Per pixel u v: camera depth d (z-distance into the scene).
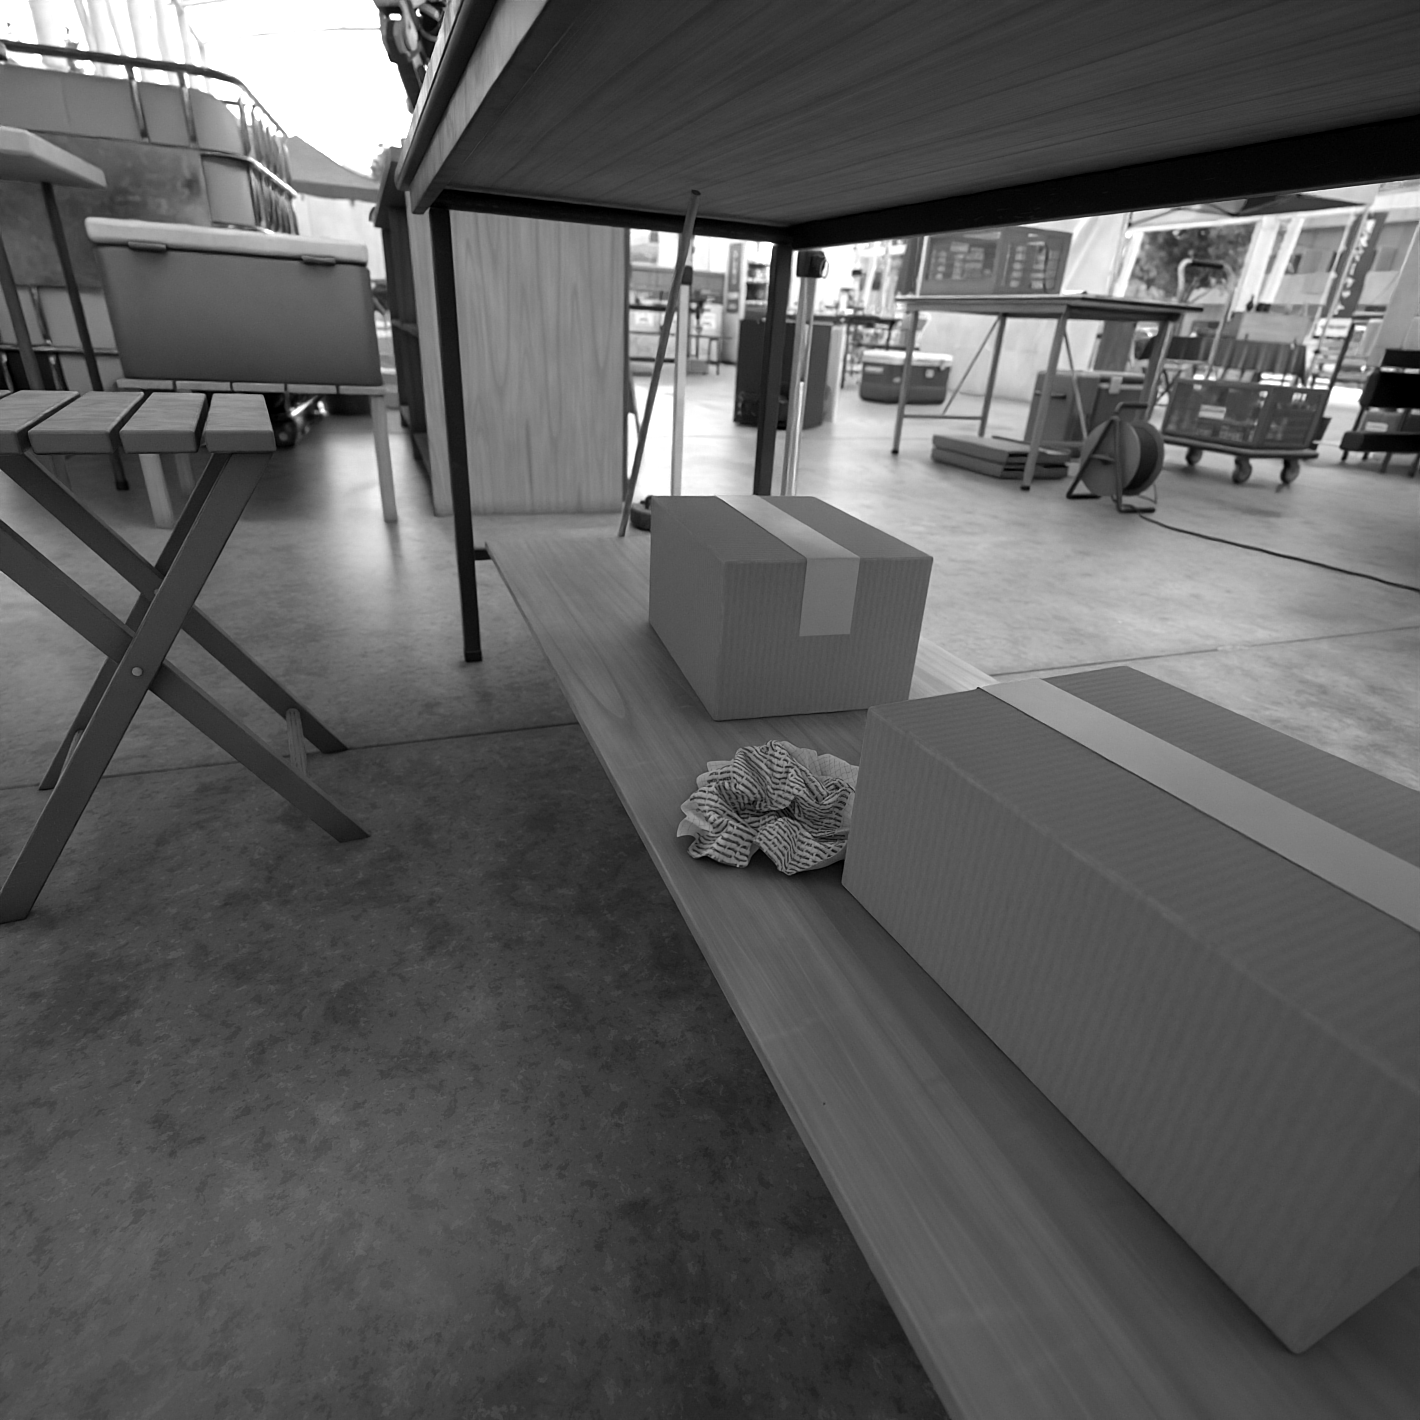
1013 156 0.710
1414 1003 0.280
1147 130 0.600
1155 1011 0.329
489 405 2.220
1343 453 5.028
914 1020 0.433
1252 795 0.406
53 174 1.889
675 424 2.235
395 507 2.187
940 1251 0.324
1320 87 0.483
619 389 2.326
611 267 2.185
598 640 0.916
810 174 0.849
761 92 0.565
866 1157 0.359
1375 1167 0.262
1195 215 9.610
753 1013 0.431
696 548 0.756
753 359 4.741
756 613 0.709
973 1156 0.363
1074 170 0.750
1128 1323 0.304
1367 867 0.353
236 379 1.940
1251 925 0.314
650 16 0.437
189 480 2.315
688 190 1.000
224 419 0.709
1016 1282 0.315
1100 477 3.031
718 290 12.392
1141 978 0.333
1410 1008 0.278
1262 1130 0.295
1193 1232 0.327
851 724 0.757
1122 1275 0.320
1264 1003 0.287
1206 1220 0.321
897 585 0.736
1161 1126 0.334
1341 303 11.469
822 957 0.473
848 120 0.625
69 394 0.807
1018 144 0.666
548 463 2.341
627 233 2.166
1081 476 3.089
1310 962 0.296
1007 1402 0.279
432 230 1.086
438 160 0.745
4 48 1.798
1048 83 0.507
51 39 9.231
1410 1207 0.268
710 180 0.922
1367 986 0.287
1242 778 0.423
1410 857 0.364
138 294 1.809
